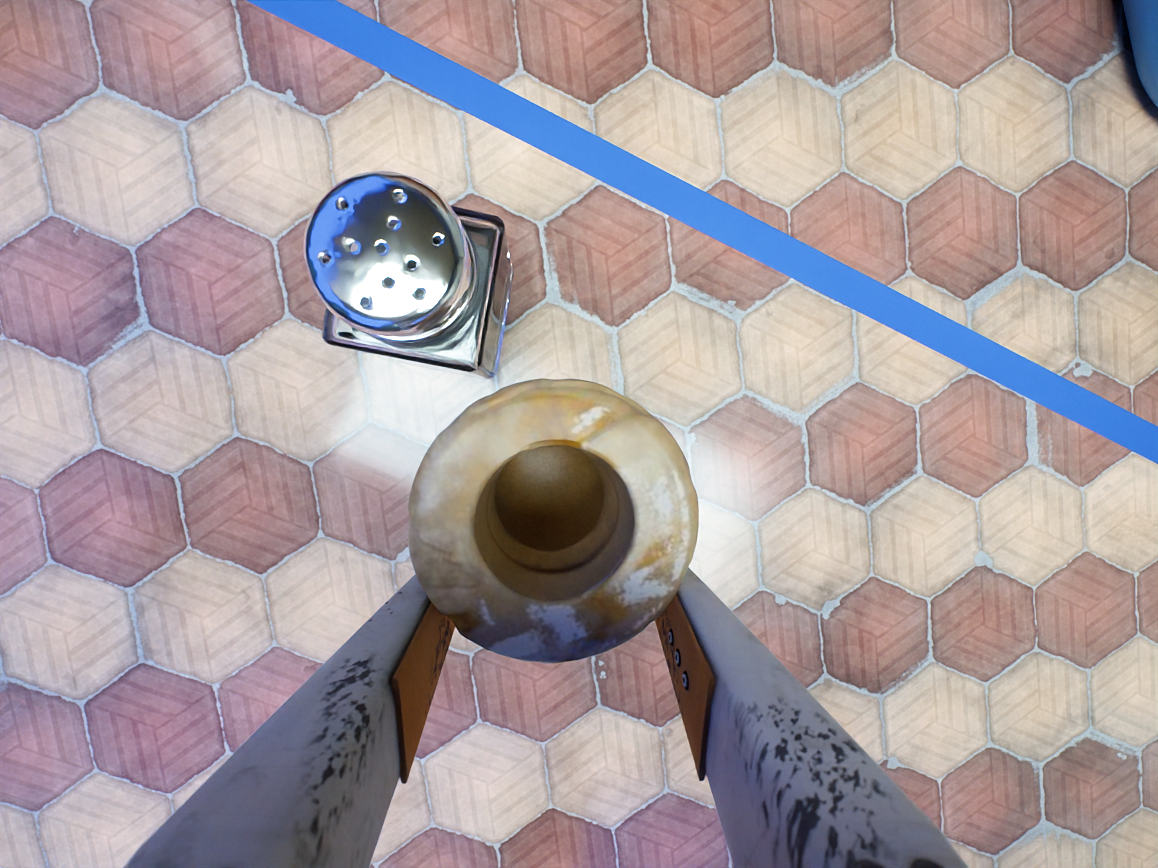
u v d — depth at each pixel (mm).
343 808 62
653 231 186
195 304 176
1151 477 210
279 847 52
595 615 104
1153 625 216
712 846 207
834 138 189
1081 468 208
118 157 170
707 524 197
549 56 179
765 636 202
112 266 173
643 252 187
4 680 180
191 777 188
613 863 204
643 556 103
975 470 204
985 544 207
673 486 102
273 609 186
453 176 179
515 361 186
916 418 200
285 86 173
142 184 171
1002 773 216
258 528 183
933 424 201
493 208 181
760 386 194
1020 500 206
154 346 176
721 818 78
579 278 185
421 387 184
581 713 198
